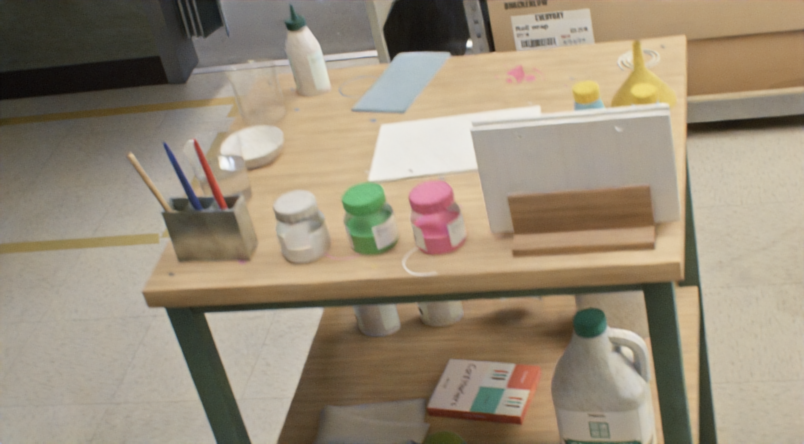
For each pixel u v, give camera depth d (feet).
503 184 5.394
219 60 14.234
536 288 5.474
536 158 5.297
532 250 5.396
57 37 13.930
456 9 12.767
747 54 10.658
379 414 6.975
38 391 10.071
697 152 10.977
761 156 10.746
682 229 5.404
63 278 11.303
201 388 6.106
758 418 8.367
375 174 6.144
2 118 14.118
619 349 6.071
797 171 10.476
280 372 9.689
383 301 5.652
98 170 12.752
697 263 7.276
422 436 6.763
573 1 10.631
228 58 14.231
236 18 15.055
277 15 14.900
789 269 9.508
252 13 15.081
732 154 10.851
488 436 6.709
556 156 5.276
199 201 5.813
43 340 10.609
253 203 6.178
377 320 7.477
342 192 6.104
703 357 7.635
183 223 5.760
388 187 6.061
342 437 6.829
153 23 13.589
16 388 10.156
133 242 11.554
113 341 10.412
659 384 5.631
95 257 11.477
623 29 10.690
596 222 5.386
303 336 9.987
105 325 10.612
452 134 6.305
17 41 14.043
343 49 13.860
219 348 10.069
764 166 10.622
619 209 5.331
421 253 5.584
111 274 11.207
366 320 7.497
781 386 8.559
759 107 10.822
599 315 6.010
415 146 6.281
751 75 10.752
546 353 7.144
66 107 14.031
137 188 12.318
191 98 13.622
